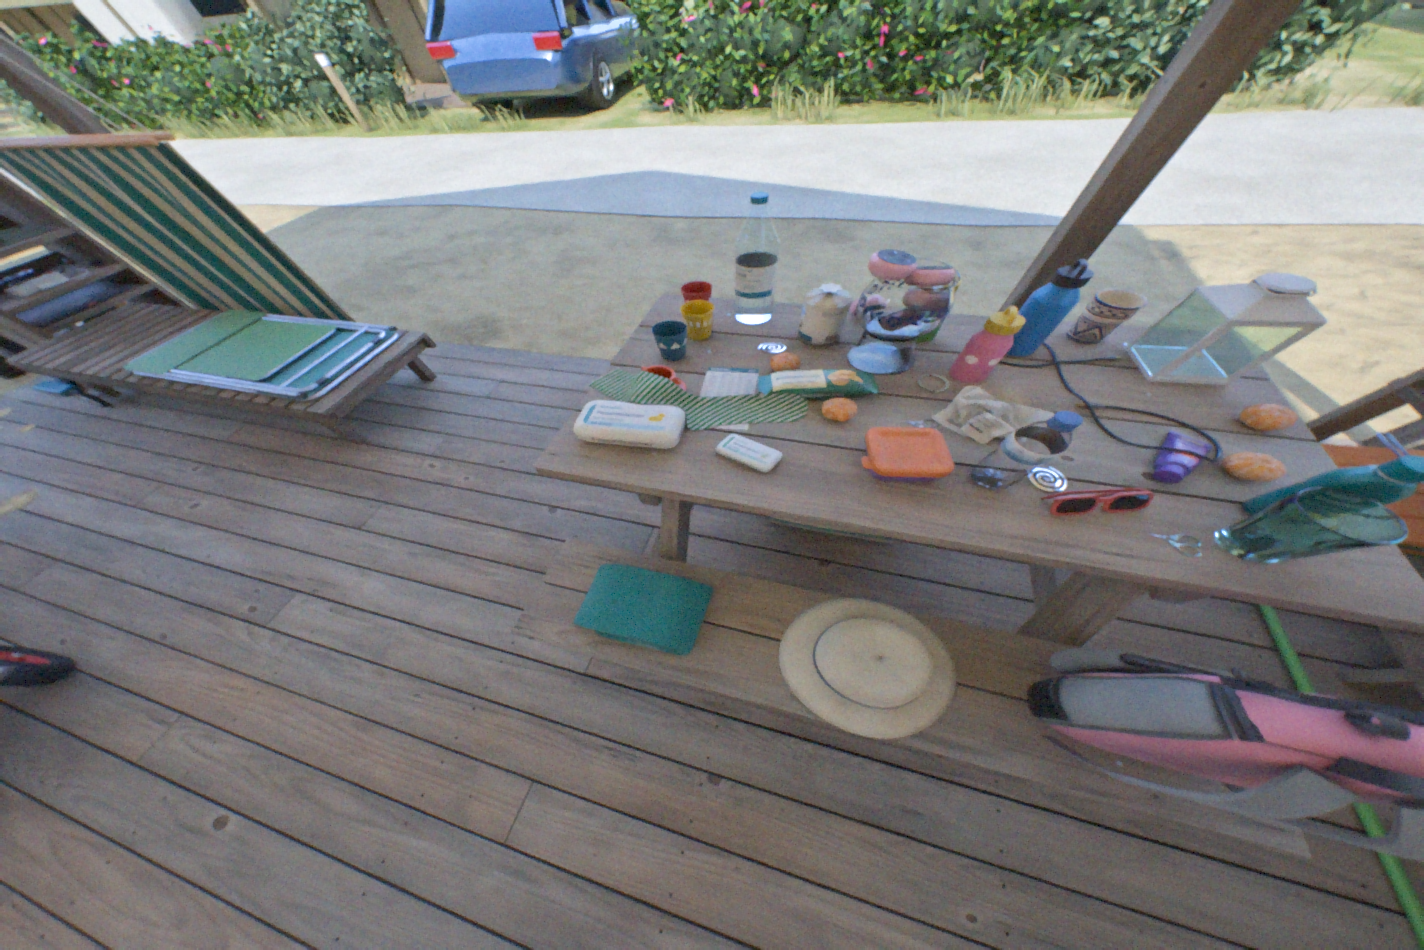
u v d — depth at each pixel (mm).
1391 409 1141
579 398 1977
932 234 2781
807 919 864
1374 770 387
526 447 1809
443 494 1665
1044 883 872
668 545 933
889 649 714
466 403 2016
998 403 755
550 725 1123
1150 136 893
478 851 971
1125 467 703
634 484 759
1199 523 630
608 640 853
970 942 829
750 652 818
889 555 1359
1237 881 853
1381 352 1777
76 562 1588
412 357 1896
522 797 1029
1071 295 771
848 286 2440
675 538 913
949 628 818
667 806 997
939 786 983
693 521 1497
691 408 868
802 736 1066
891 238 2785
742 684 783
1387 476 507
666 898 899
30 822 1073
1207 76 802
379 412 2023
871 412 829
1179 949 803
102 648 1359
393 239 3446
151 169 1534
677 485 750
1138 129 896
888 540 1336
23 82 1457
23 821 1075
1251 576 575
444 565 1459
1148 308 2094
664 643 796
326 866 974
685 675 800
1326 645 1106
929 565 1327
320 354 1787
